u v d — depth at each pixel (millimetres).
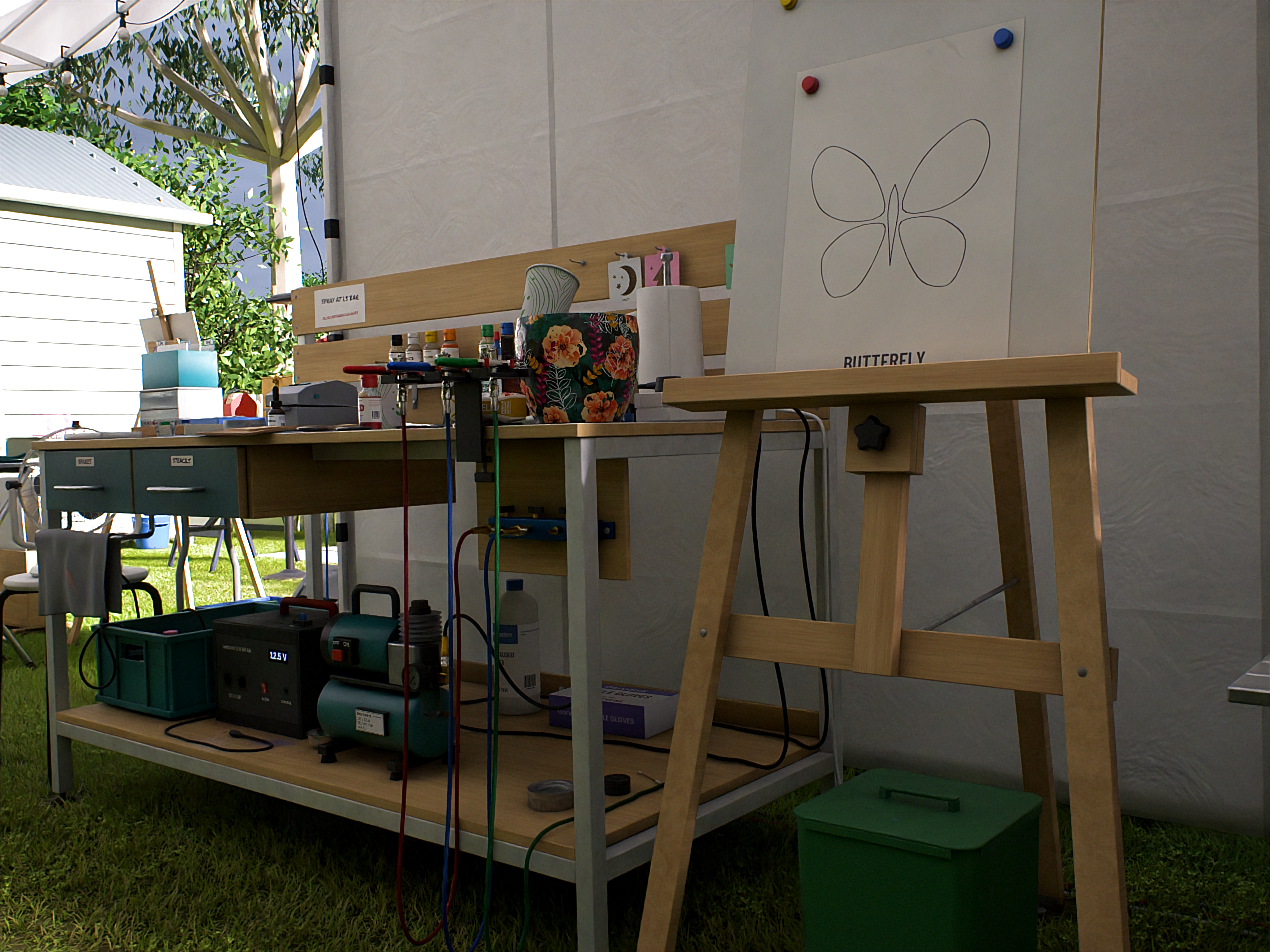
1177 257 1862
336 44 3124
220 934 1790
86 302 8408
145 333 4818
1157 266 1881
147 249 8762
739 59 2351
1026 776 1772
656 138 2486
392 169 3006
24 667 3904
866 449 1353
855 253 1429
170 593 5909
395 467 2246
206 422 3814
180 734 2229
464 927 1779
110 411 8536
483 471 1644
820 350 1440
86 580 2257
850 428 1390
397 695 1930
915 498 2156
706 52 2399
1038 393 1240
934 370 1278
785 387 1392
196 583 6340
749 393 1422
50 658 2453
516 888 1929
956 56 1381
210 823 2253
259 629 2233
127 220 8643
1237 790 1839
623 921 1800
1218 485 1839
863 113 1448
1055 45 1308
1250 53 1788
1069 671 1216
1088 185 1264
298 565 7166
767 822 2238
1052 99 1302
